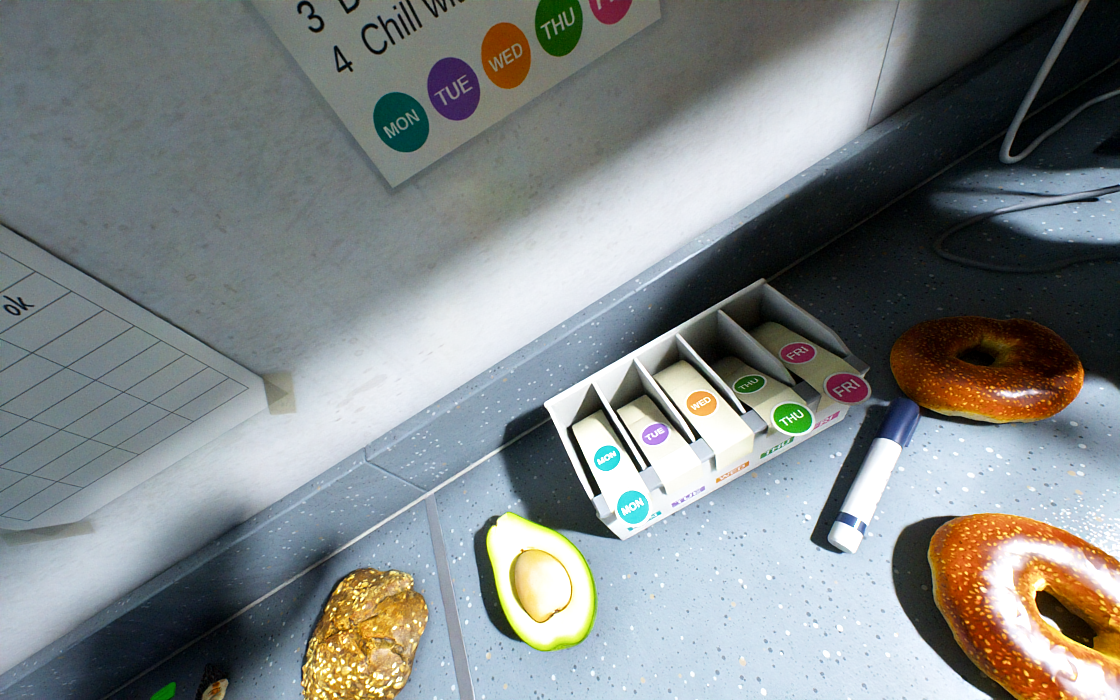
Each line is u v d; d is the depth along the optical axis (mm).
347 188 228
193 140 189
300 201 223
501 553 322
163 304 228
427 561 373
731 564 283
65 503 281
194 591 367
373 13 184
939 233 379
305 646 368
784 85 303
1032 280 322
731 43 265
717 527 301
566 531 341
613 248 338
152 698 313
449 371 352
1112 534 225
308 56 185
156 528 332
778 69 292
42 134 169
